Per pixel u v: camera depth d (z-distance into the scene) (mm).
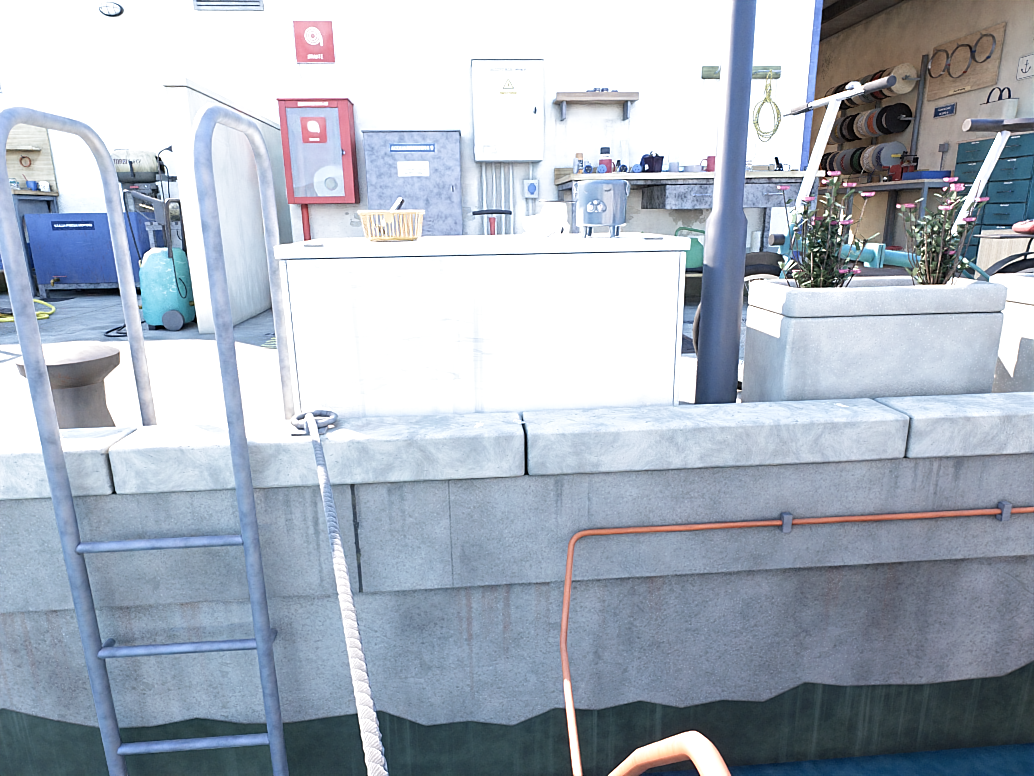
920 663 1849
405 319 1676
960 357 1793
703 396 1842
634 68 4419
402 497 1583
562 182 4199
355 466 1538
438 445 1541
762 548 1694
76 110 5788
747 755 1877
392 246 1628
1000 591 1808
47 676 1651
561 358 1733
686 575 1720
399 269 1644
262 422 1652
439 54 4306
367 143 4170
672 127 4533
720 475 1633
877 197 7995
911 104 7338
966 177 6112
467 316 1686
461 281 1663
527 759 1821
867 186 7231
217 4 5658
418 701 1753
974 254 6048
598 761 1842
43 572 1560
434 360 1708
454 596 1683
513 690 1767
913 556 1735
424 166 4230
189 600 1607
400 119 4386
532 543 1640
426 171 4239
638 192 4624
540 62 4175
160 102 5823
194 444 1503
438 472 1558
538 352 1724
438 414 1746
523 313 1695
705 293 1785
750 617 1767
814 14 4416
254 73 5823
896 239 7671
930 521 1712
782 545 1696
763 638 1787
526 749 1813
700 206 4036
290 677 1705
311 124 4158
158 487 1514
